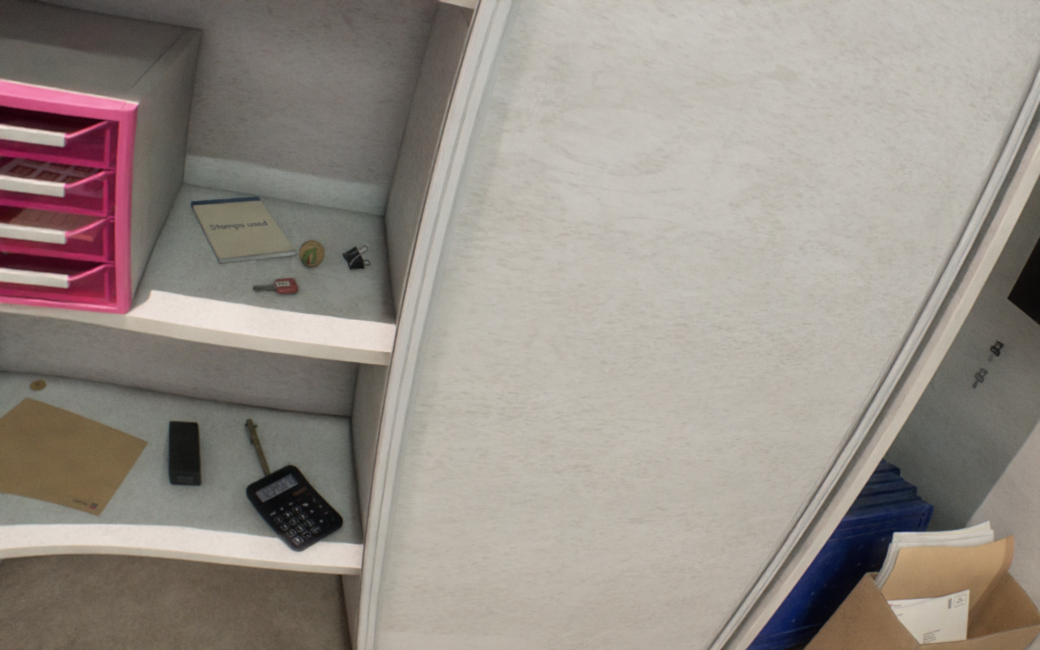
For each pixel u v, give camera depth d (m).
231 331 0.635
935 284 0.906
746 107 0.668
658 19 0.594
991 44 0.754
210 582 1.032
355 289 0.797
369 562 0.742
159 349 0.919
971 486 1.556
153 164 0.624
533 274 0.663
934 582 1.302
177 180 0.784
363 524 0.914
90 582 0.913
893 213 0.813
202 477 0.850
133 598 0.925
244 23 0.783
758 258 0.762
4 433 0.729
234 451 0.927
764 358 0.841
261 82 0.829
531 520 0.823
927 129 0.773
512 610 0.903
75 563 0.928
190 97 0.774
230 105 0.822
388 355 0.723
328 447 1.033
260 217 0.833
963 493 1.571
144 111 0.544
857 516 1.436
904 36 0.701
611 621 1.008
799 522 1.046
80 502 0.701
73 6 0.662
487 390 0.705
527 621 0.930
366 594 0.767
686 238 0.713
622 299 0.717
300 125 0.878
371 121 0.919
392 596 0.802
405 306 0.614
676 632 1.102
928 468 1.682
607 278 0.698
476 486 0.762
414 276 0.602
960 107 0.778
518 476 0.779
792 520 1.048
